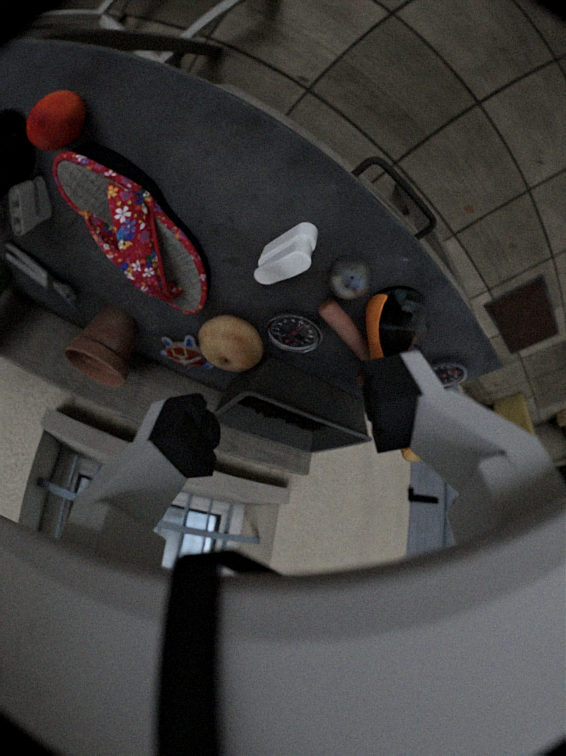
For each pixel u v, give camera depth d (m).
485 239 0.848
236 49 0.353
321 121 0.593
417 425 0.051
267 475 0.652
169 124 0.124
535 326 1.164
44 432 0.364
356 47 0.332
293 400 0.386
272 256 0.208
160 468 0.056
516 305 1.087
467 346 0.314
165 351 0.418
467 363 0.346
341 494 0.780
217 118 0.124
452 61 0.289
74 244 0.227
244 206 0.197
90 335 0.292
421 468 1.132
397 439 0.056
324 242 0.223
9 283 0.280
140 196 0.160
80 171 0.119
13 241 0.201
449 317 0.276
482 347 0.308
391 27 0.241
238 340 0.303
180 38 0.203
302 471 0.621
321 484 0.747
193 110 0.116
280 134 0.137
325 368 0.420
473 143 0.524
